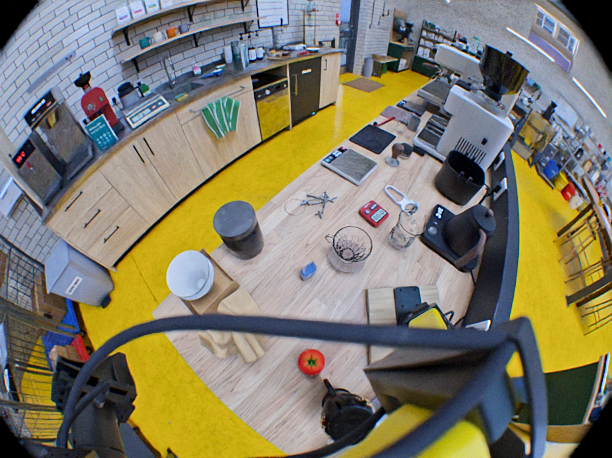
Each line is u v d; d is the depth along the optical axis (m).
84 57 0.564
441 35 3.223
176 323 0.070
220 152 1.782
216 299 0.431
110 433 0.069
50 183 0.737
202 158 1.659
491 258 0.445
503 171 0.589
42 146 0.594
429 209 0.607
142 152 1.161
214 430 0.874
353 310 0.458
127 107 1.029
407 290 0.448
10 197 0.462
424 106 1.015
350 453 0.055
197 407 0.954
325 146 2.209
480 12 1.731
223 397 0.352
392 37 3.494
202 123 1.435
